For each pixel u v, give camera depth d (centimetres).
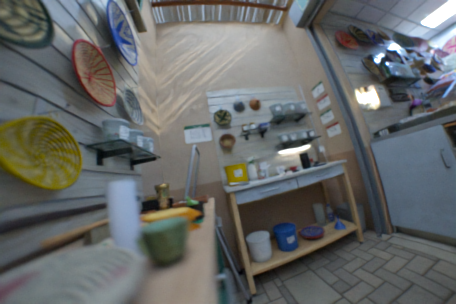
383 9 180.1
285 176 117.9
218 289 80.7
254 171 148.0
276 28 225.4
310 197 165.7
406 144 101.0
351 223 131.3
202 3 173.1
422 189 91.8
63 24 38.9
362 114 143.6
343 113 145.1
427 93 187.3
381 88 148.4
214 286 16.3
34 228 25.8
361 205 141.0
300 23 166.1
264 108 179.3
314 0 137.2
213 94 170.3
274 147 170.6
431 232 86.2
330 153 184.3
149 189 104.3
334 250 124.8
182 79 169.2
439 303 55.1
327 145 187.3
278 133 174.8
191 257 21.8
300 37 194.7
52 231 29.1
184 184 142.5
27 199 25.7
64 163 33.8
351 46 158.2
